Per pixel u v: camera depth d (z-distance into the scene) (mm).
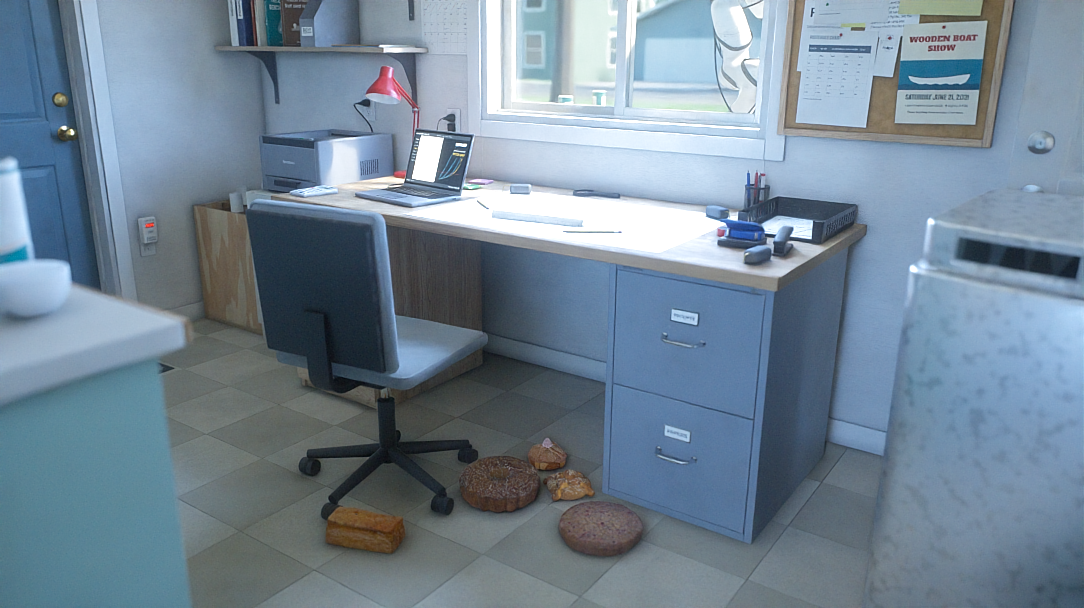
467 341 2450
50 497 1083
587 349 3362
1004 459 1527
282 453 2735
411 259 3051
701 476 2293
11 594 1063
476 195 3071
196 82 3850
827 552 2220
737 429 2195
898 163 2525
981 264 1524
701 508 2318
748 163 2795
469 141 2962
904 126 2475
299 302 2178
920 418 1633
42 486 1072
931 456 1630
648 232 2472
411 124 3628
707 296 2155
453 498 2471
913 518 1683
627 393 2372
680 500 2352
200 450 2751
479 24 3285
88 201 3638
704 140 2854
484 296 3616
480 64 3331
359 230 1999
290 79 4011
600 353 3330
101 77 3484
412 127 3629
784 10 2601
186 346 3702
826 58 2549
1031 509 1511
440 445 2605
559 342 3437
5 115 3323
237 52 3996
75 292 1297
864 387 2745
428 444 2587
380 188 3206
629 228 2525
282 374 3395
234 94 4022
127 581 1195
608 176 3119
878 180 2569
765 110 2721
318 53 3859
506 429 2921
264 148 3510
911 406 1644
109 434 1134
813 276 2299
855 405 2777
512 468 2484
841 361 2769
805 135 2641
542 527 2325
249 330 3897
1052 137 2103
